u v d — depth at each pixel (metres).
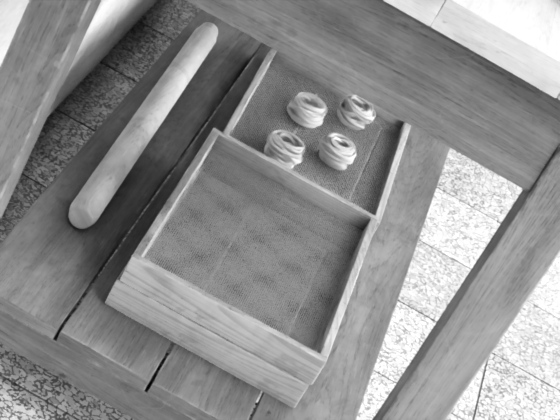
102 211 2.351
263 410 2.185
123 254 2.333
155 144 2.628
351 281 2.380
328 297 2.372
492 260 1.913
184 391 2.140
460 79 1.833
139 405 2.145
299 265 2.407
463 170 3.491
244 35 3.118
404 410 2.030
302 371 2.195
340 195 2.739
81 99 2.990
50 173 2.741
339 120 2.968
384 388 2.677
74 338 2.124
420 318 2.910
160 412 2.142
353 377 2.347
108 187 2.378
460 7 1.737
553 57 1.739
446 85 1.840
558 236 1.880
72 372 2.148
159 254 2.346
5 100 1.972
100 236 2.343
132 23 3.296
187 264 2.273
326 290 2.385
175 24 3.426
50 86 1.951
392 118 3.052
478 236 3.273
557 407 2.877
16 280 2.166
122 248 2.344
